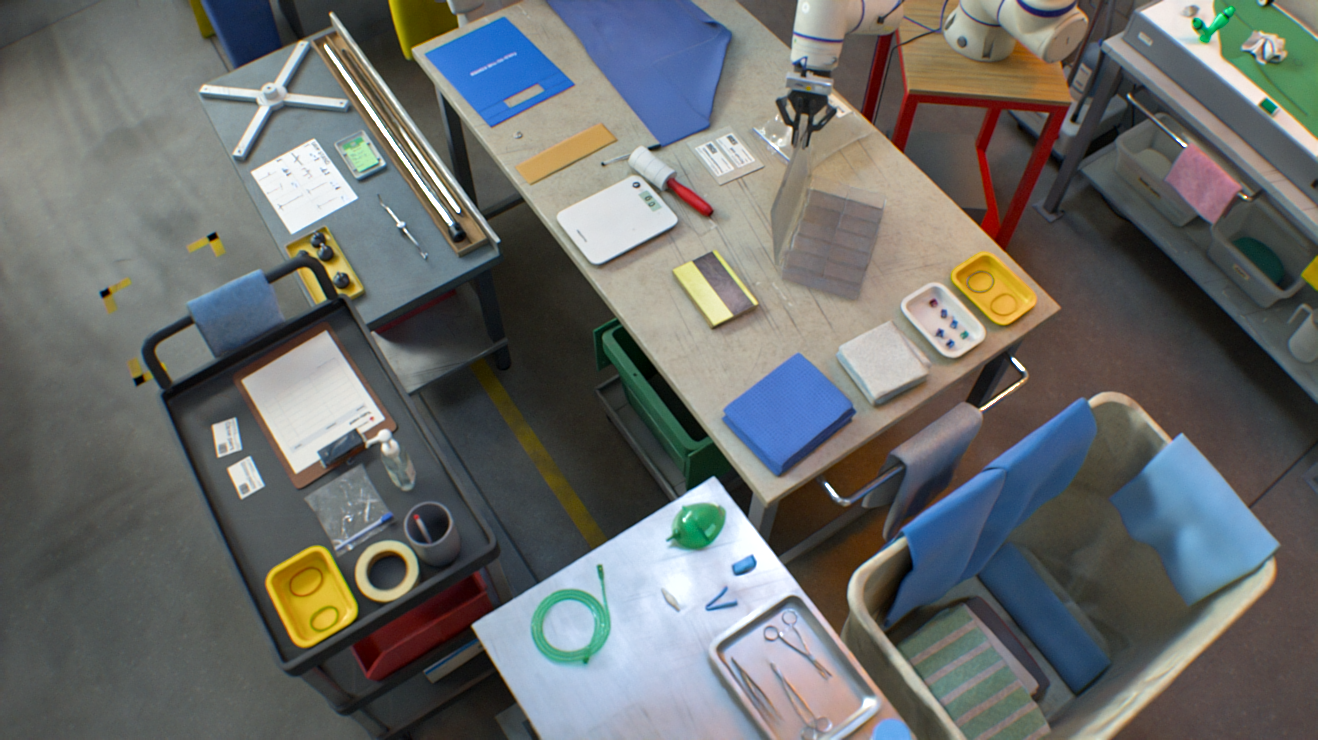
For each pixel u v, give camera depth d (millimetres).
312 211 2570
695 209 2194
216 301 1927
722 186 2245
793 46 1937
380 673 1974
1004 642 2347
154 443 2828
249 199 3312
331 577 1784
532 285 3146
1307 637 2598
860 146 2321
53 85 3617
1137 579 2246
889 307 2087
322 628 1735
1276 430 2943
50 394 2902
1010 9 2391
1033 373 3026
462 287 2942
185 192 3327
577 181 2243
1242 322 2898
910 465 1960
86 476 2765
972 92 2535
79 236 3224
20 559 2623
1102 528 2279
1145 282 3222
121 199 3310
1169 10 2656
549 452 2851
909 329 2060
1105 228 3336
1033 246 3282
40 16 3845
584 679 1680
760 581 1777
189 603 2585
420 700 2318
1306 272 2516
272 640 1695
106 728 2398
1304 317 2916
